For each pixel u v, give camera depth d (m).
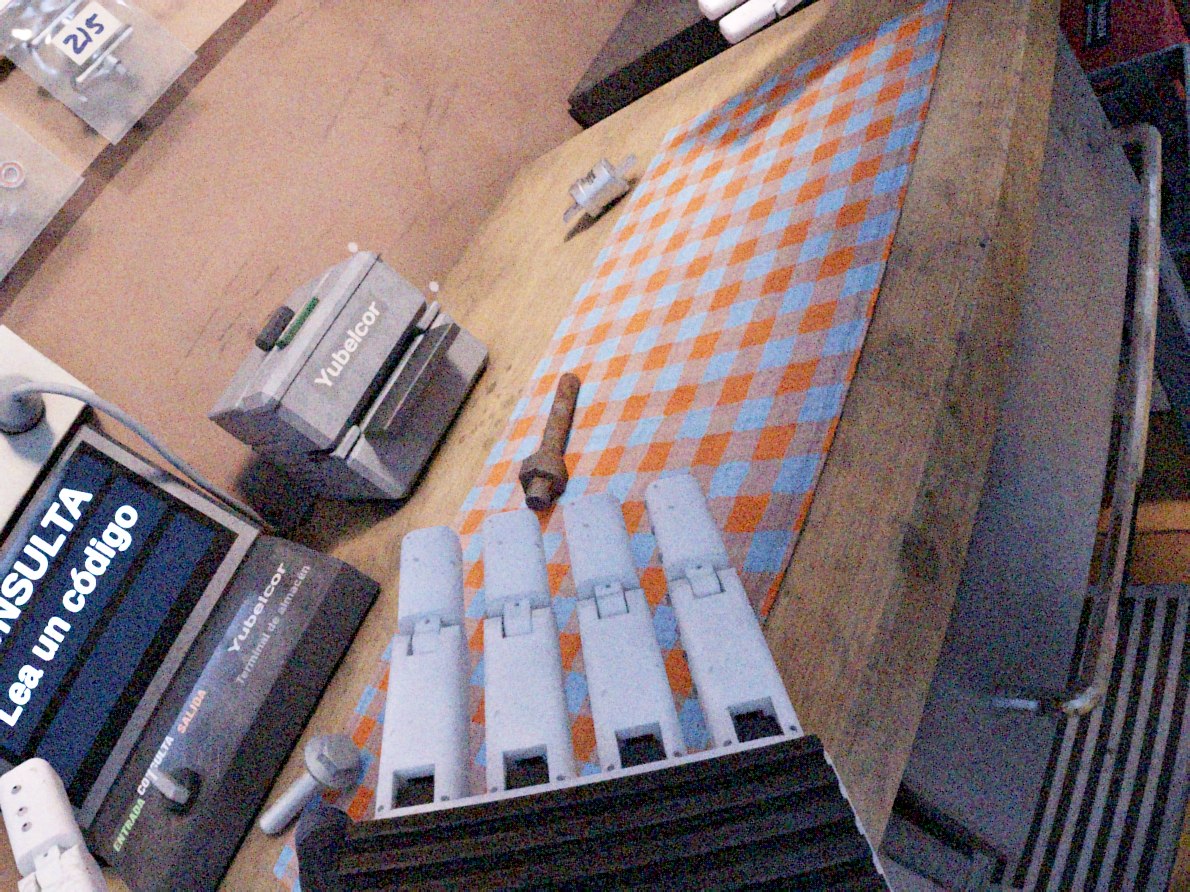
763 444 0.318
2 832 0.530
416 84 0.800
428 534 0.204
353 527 0.582
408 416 0.532
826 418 0.301
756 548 0.288
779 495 0.296
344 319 0.510
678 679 0.278
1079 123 0.415
